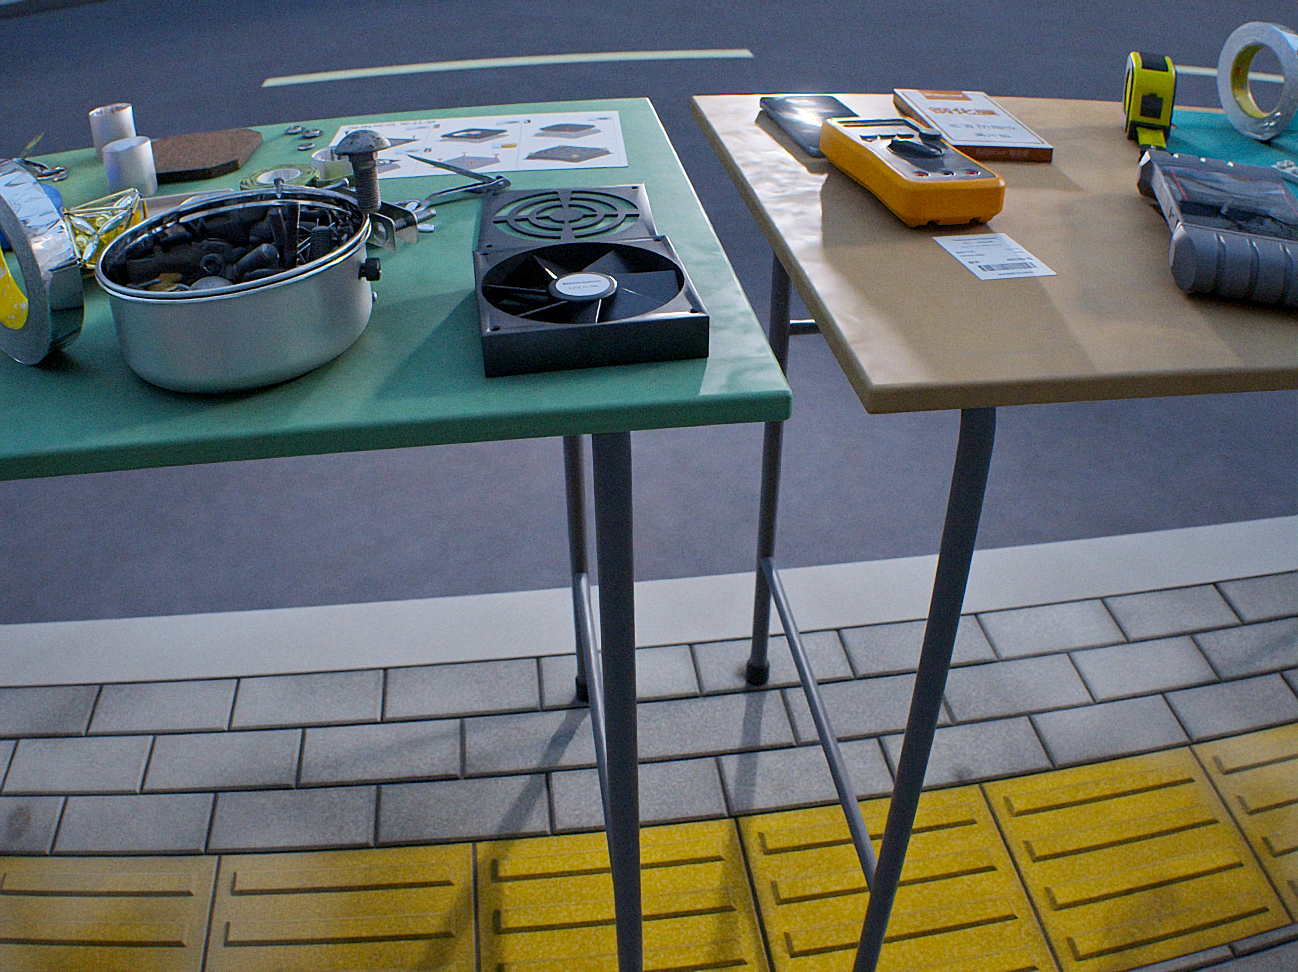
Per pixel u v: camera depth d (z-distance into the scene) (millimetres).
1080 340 634
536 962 1096
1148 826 1229
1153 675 1446
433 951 1107
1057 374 598
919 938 1122
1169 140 1002
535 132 966
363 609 1562
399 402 569
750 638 1525
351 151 582
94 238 683
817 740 1367
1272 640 1496
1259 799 1250
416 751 1343
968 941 1116
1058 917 1135
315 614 1551
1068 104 1103
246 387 570
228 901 1143
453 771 1317
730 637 1522
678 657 1490
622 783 783
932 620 746
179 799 1257
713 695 1438
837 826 1250
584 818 1261
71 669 1435
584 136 954
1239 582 1609
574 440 1207
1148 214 825
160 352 553
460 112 1031
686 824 1260
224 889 1157
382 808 1265
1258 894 1131
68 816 1221
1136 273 723
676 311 599
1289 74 963
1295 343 642
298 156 930
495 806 1274
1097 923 1124
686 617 1556
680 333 597
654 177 861
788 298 1150
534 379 588
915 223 770
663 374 593
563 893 1176
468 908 1156
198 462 550
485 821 1255
